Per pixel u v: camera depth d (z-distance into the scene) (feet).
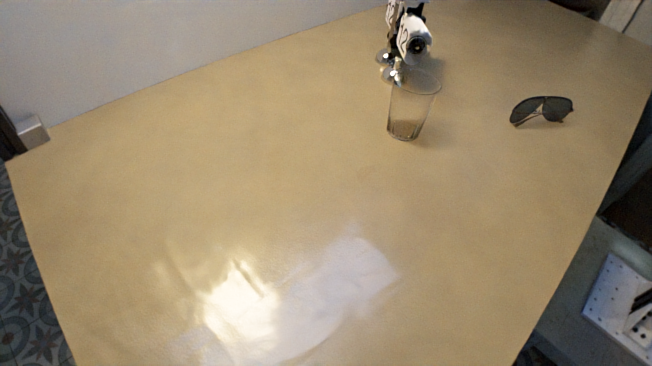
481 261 1.441
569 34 3.293
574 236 1.562
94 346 1.093
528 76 2.576
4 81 1.508
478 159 1.876
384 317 1.254
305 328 1.207
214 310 1.223
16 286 3.598
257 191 1.612
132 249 1.357
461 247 1.483
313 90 2.201
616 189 4.630
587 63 2.868
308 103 2.103
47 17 1.496
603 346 2.160
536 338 2.260
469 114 2.157
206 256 1.367
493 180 1.775
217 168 1.691
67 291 1.210
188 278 1.297
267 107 2.048
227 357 1.119
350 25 2.913
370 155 1.832
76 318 1.148
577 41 3.191
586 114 2.292
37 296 3.556
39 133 1.673
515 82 2.491
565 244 1.527
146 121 1.893
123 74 1.954
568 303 2.373
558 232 1.572
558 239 1.544
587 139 2.093
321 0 2.717
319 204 1.588
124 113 1.929
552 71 2.679
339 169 1.746
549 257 1.474
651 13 3.395
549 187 1.771
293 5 2.553
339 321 1.233
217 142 1.816
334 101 2.136
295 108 2.060
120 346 1.104
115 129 1.832
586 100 2.423
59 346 3.238
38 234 1.357
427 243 1.486
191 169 1.674
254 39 2.492
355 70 2.407
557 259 1.469
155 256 1.346
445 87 2.350
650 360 2.062
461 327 1.244
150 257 1.341
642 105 2.476
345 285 1.330
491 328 1.246
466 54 2.724
